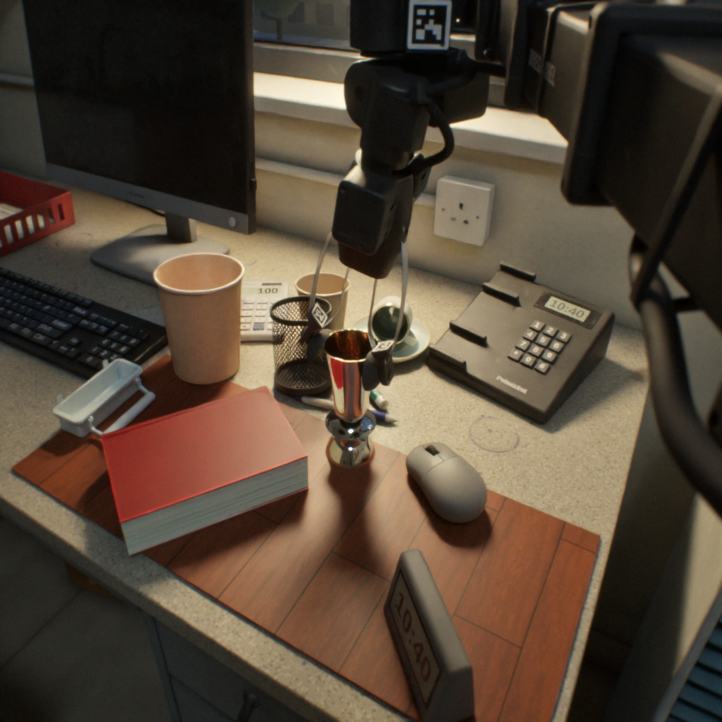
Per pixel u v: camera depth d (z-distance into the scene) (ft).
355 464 2.298
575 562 1.973
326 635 1.763
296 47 3.963
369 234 1.599
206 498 2.021
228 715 2.259
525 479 2.286
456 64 1.459
